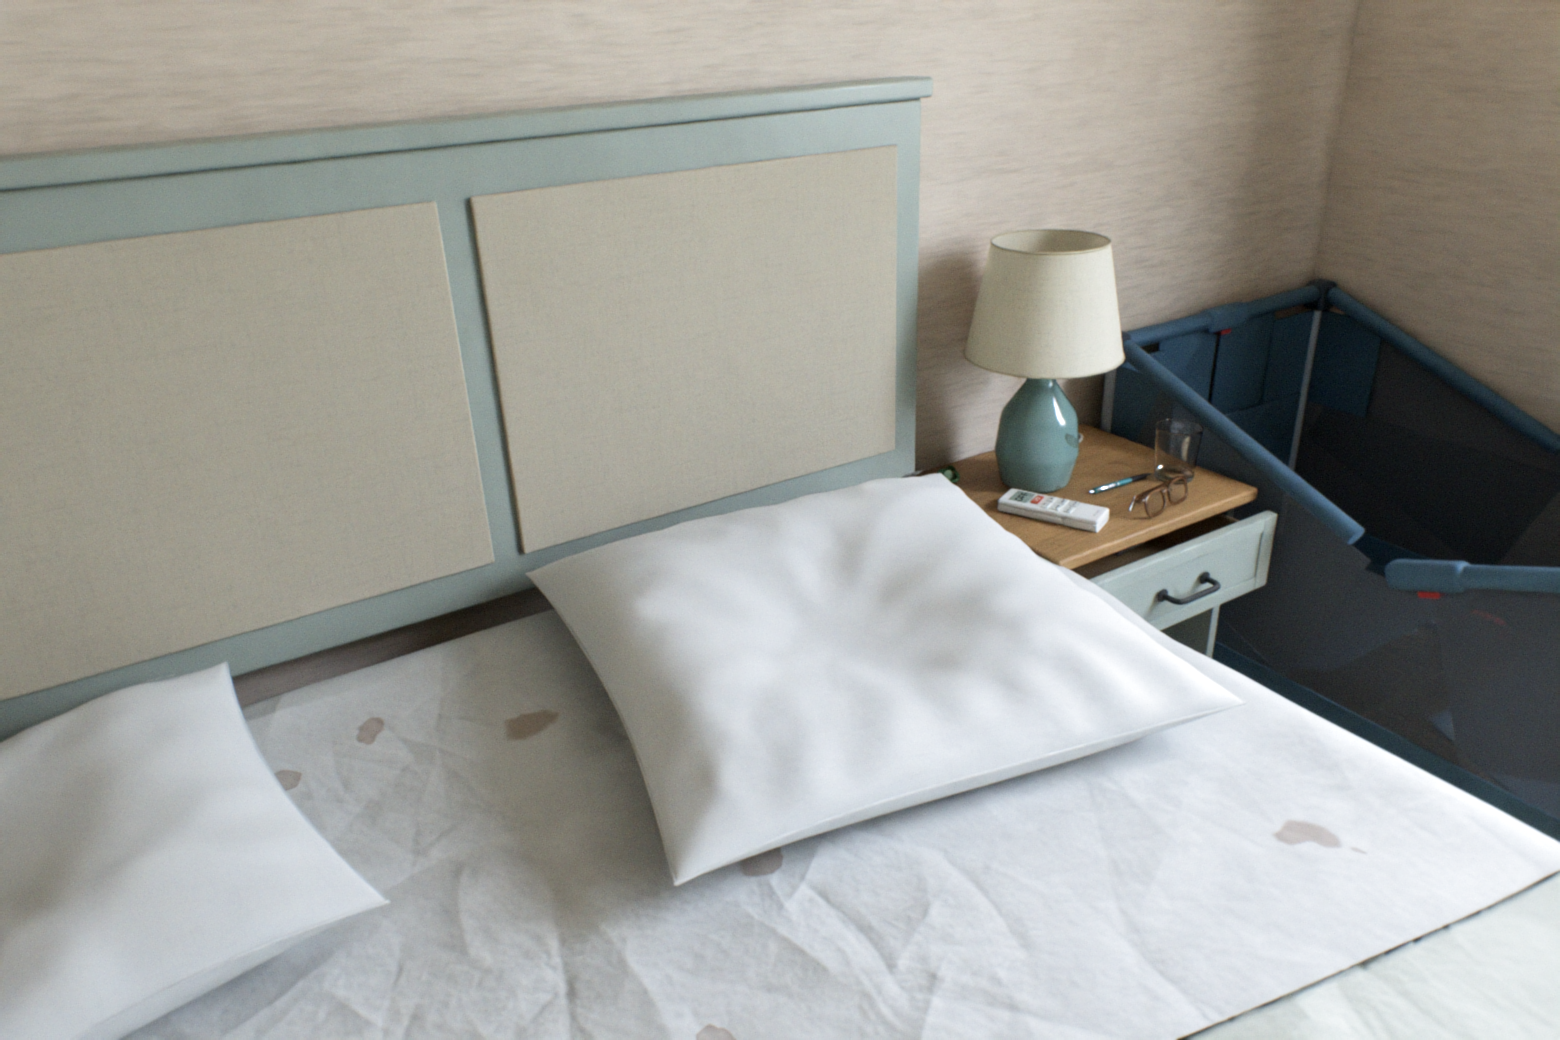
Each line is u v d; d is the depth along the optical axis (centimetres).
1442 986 93.9
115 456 123.5
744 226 155.2
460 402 142.3
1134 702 118.9
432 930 104.2
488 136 132.4
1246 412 236.2
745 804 104.4
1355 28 220.1
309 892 97.1
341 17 126.7
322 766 127.2
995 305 172.0
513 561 155.0
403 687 140.6
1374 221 226.7
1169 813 115.1
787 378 168.0
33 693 128.2
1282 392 240.8
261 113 125.8
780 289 161.8
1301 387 244.2
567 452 152.7
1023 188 189.1
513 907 106.5
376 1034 93.9
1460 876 105.8
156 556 129.3
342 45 127.7
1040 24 179.1
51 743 112.4
